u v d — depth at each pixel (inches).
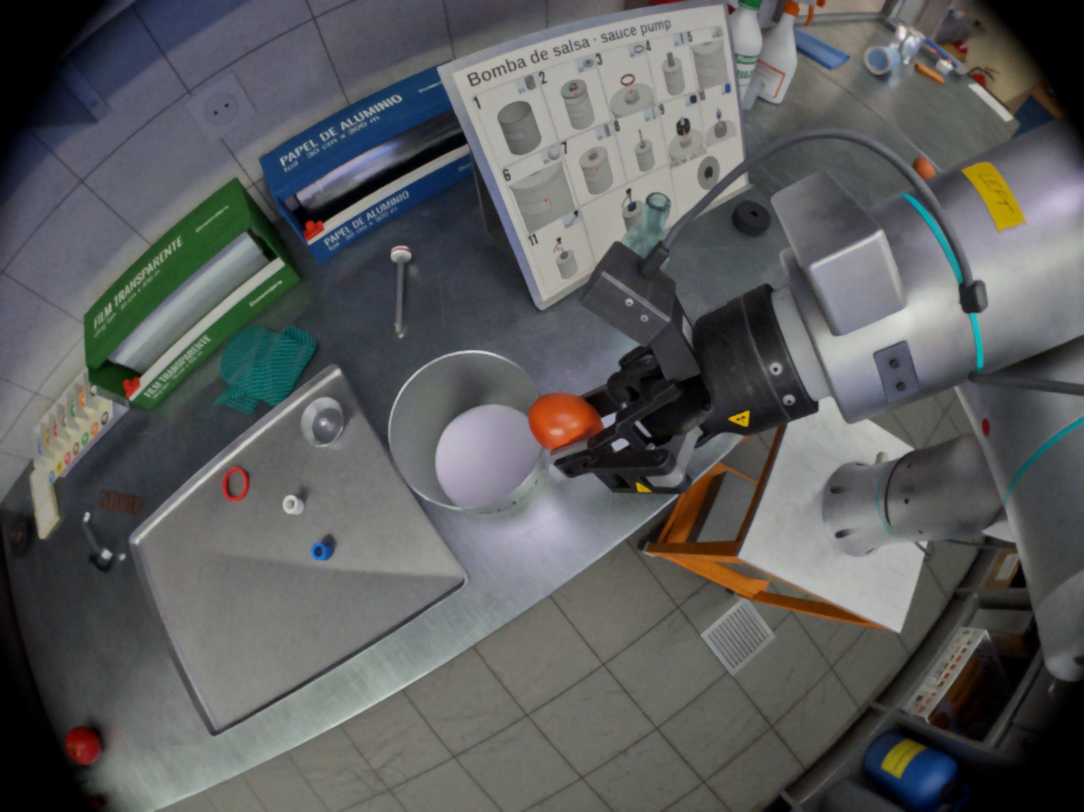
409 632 17.20
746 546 22.75
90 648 15.81
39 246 12.80
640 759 43.24
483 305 22.01
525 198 17.97
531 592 17.74
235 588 17.56
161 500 19.01
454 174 24.19
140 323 18.10
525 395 16.93
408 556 18.19
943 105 31.41
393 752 43.75
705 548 28.90
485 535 18.54
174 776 13.74
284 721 15.56
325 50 17.42
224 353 21.65
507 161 16.53
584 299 8.15
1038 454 4.44
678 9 15.24
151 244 19.02
